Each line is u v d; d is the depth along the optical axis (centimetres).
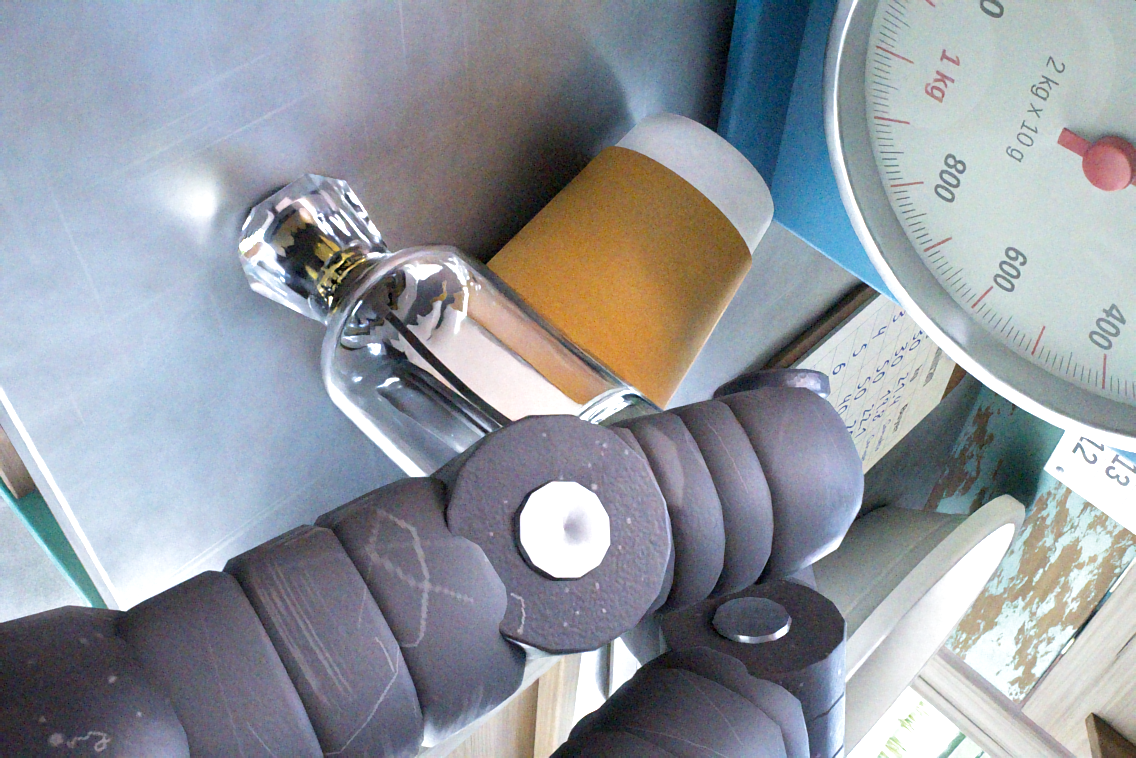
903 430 74.4
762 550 9.1
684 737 8.8
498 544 8.1
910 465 85.3
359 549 7.8
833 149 33.6
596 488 8.4
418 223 28.7
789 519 9.1
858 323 55.2
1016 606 97.4
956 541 74.6
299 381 29.1
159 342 24.9
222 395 27.4
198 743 7.1
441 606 7.8
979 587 95.2
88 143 20.8
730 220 29.8
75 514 26.3
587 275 28.5
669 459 8.8
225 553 31.3
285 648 7.4
